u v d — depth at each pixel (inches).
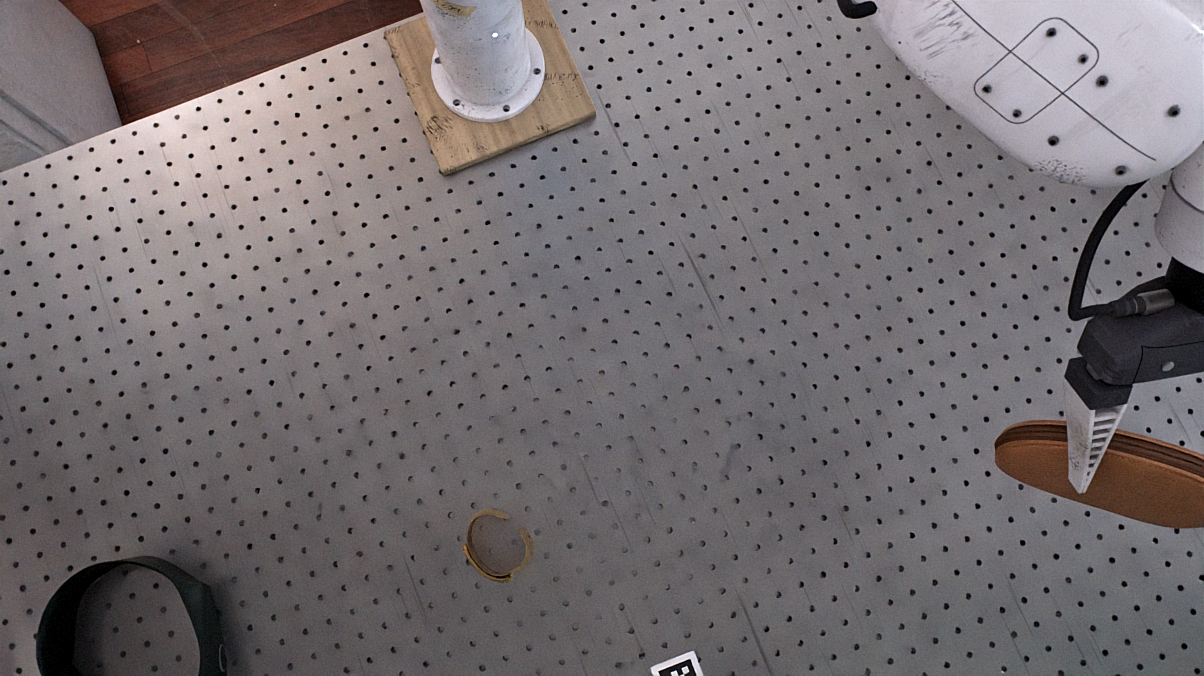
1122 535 34.66
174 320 36.49
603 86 38.44
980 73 12.81
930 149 37.81
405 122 38.15
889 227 37.27
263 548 34.69
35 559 34.65
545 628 34.07
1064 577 34.36
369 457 35.37
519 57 35.17
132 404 35.82
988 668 33.72
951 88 13.26
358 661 33.86
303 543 34.72
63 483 35.21
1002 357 36.05
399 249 37.04
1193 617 34.05
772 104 38.24
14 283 36.82
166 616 34.21
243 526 34.86
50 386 35.97
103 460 35.38
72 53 71.85
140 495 35.11
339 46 38.86
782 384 35.87
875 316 36.40
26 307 36.62
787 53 38.71
